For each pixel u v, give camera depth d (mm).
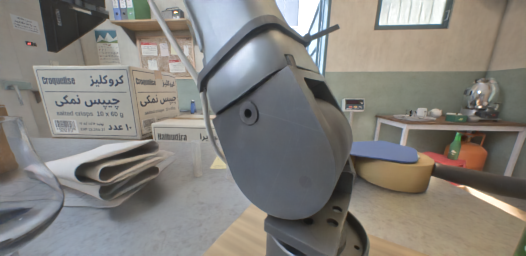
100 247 172
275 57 75
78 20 278
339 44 1997
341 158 78
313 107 71
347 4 1902
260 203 95
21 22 1697
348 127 106
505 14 1799
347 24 1945
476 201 249
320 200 74
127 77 570
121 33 2161
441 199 253
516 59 1711
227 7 86
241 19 82
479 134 1764
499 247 175
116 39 2180
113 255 164
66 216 214
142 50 2175
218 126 104
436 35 1902
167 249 170
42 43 1857
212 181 299
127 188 263
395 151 300
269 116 82
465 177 248
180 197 254
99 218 211
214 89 96
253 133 89
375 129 2183
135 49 2192
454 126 1652
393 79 2036
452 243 179
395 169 266
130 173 235
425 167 257
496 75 1860
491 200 849
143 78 626
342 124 96
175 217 214
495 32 1853
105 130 619
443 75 1985
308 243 82
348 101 2026
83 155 302
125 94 583
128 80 572
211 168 348
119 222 205
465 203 244
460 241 182
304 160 75
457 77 1979
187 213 221
